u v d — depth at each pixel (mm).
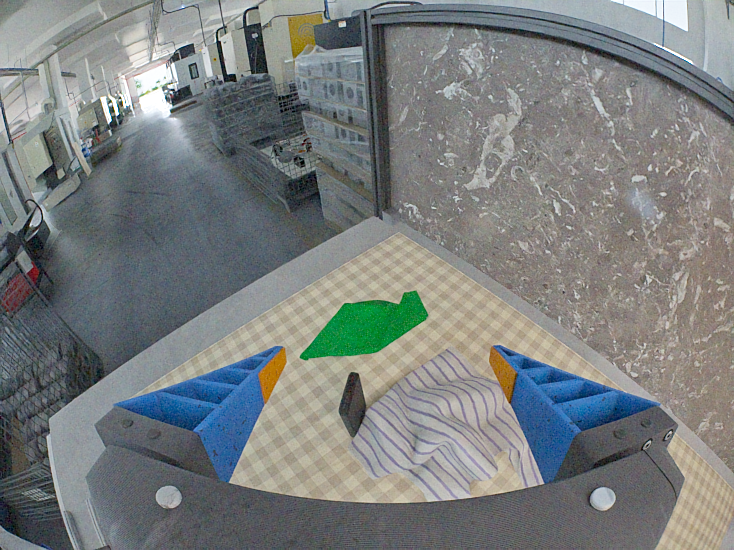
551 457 70
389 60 605
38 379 973
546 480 69
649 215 340
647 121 271
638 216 360
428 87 575
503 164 543
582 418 76
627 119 299
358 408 449
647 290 392
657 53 177
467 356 583
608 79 288
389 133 753
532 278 624
